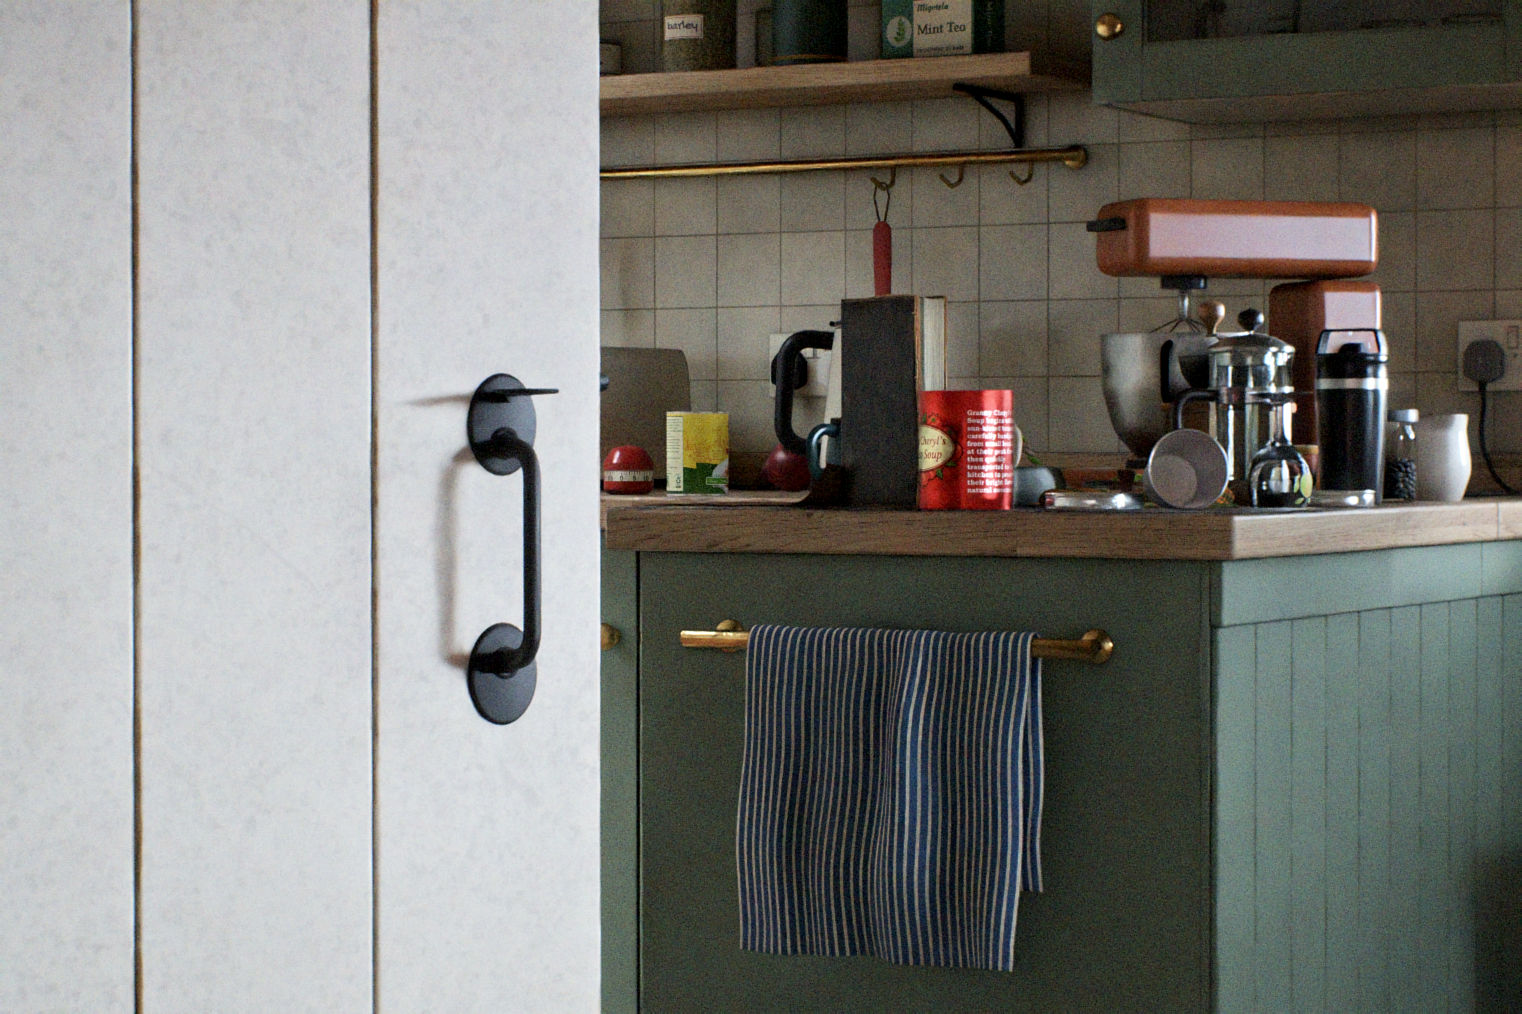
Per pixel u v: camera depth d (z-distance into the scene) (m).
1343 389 3.640
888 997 3.358
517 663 1.947
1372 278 4.499
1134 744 3.233
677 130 4.990
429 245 1.946
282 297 1.903
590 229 1.996
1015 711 3.219
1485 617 3.842
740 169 4.875
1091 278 4.687
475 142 1.959
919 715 3.264
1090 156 4.685
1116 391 4.049
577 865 1.996
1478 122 4.430
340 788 1.923
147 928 1.869
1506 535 3.829
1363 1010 3.521
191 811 1.880
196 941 1.883
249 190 1.893
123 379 1.859
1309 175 4.538
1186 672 3.207
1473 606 3.807
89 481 1.851
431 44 1.945
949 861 3.260
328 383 1.917
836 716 3.308
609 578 4.383
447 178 1.951
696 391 4.980
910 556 3.341
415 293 1.942
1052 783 3.273
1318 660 3.408
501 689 1.967
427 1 1.944
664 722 3.473
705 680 3.450
